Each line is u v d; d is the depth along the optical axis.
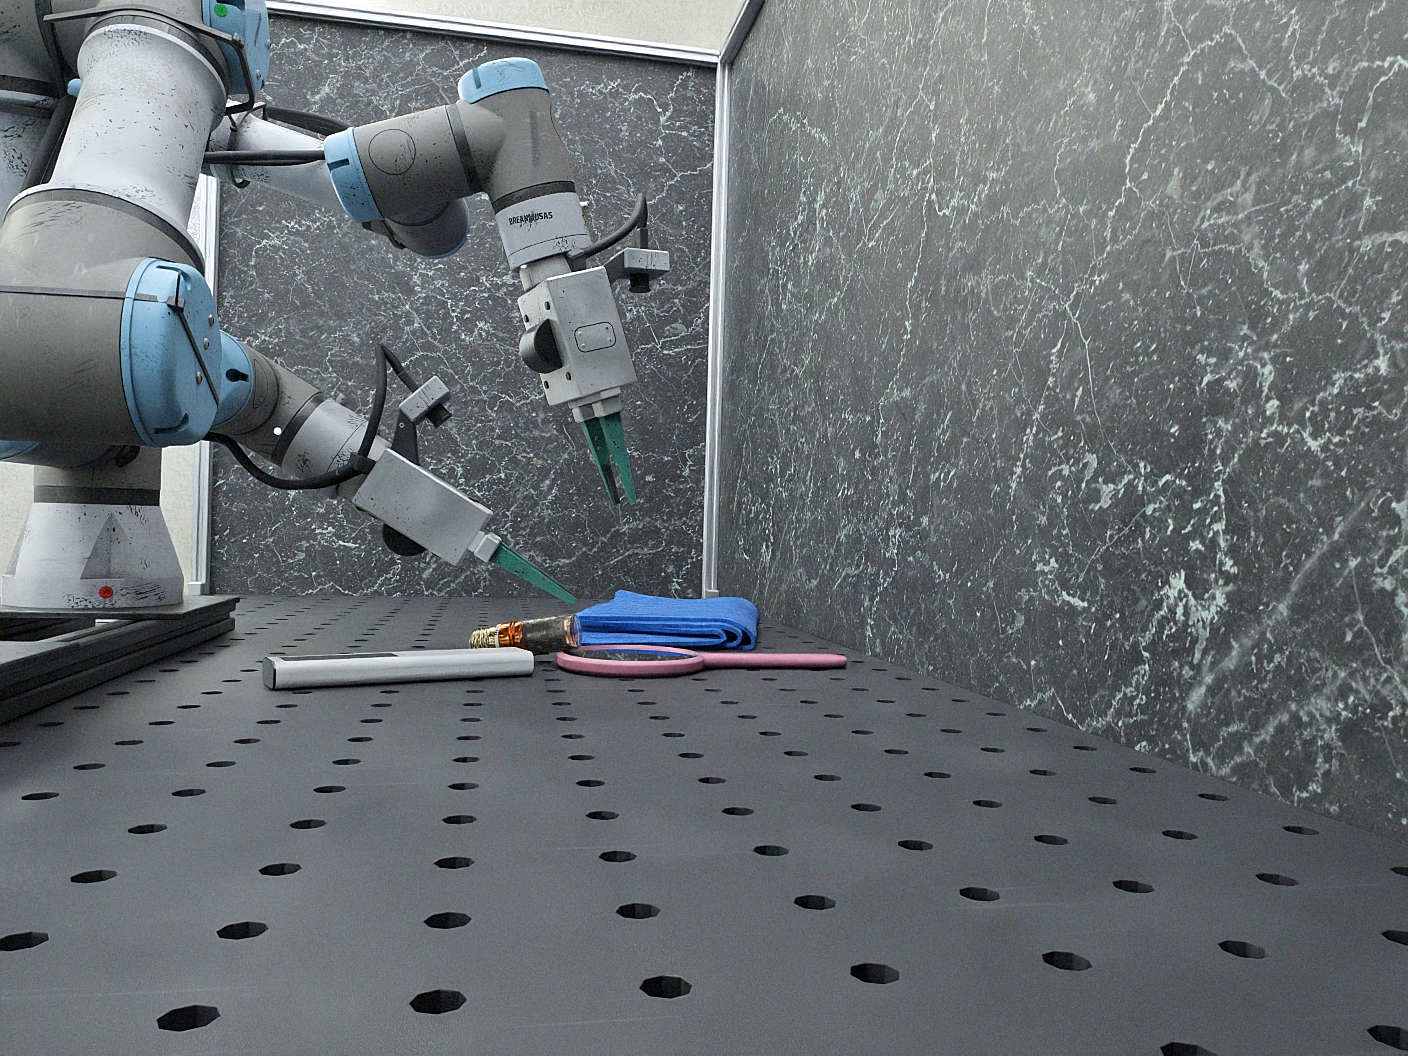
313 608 1.273
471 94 0.734
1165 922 0.302
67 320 0.465
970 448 0.752
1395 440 0.397
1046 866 0.350
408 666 0.703
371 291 1.501
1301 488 0.442
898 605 0.878
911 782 0.464
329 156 0.720
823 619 1.075
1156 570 0.538
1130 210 0.568
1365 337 0.412
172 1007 0.233
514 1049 0.219
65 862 0.327
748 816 0.402
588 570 1.569
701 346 1.602
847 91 1.045
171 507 1.542
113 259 0.488
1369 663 0.406
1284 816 0.423
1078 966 0.277
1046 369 0.651
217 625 0.943
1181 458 0.520
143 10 0.568
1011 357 0.696
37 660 0.537
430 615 1.222
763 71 1.389
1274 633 0.455
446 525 0.750
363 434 0.754
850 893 0.319
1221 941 0.289
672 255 1.592
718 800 0.424
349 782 0.437
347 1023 0.228
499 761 0.483
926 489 0.827
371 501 0.741
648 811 0.405
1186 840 0.386
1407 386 0.392
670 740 0.541
